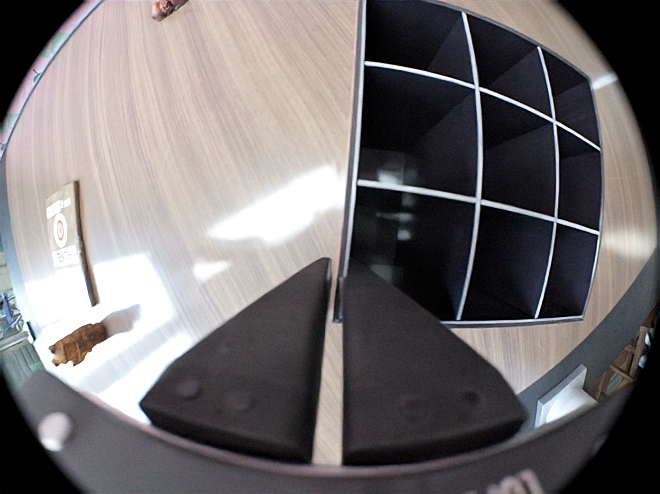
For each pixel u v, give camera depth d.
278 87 0.197
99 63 0.196
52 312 0.275
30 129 0.221
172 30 0.187
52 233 0.231
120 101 0.206
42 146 0.224
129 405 0.284
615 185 0.171
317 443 0.257
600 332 0.210
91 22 0.180
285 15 0.181
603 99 0.149
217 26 0.186
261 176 0.211
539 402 0.228
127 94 0.204
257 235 0.219
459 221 0.096
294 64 0.192
